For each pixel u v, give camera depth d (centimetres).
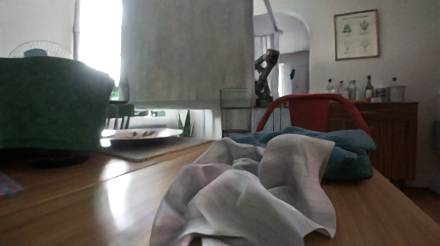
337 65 209.2
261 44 240.2
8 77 21.3
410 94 180.0
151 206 14.9
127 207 14.6
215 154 19.8
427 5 171.4
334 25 207.5
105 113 34.4
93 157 30.1
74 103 24.1
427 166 174.1
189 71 119.4
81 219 12.6
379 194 16.4
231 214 11.6
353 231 11.4
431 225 11.4
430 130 173.0
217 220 10.4
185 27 122.3
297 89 502.1
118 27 220.6
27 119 20.6
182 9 123.0
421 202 146.6
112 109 112.5
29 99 21.1
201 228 9.8
